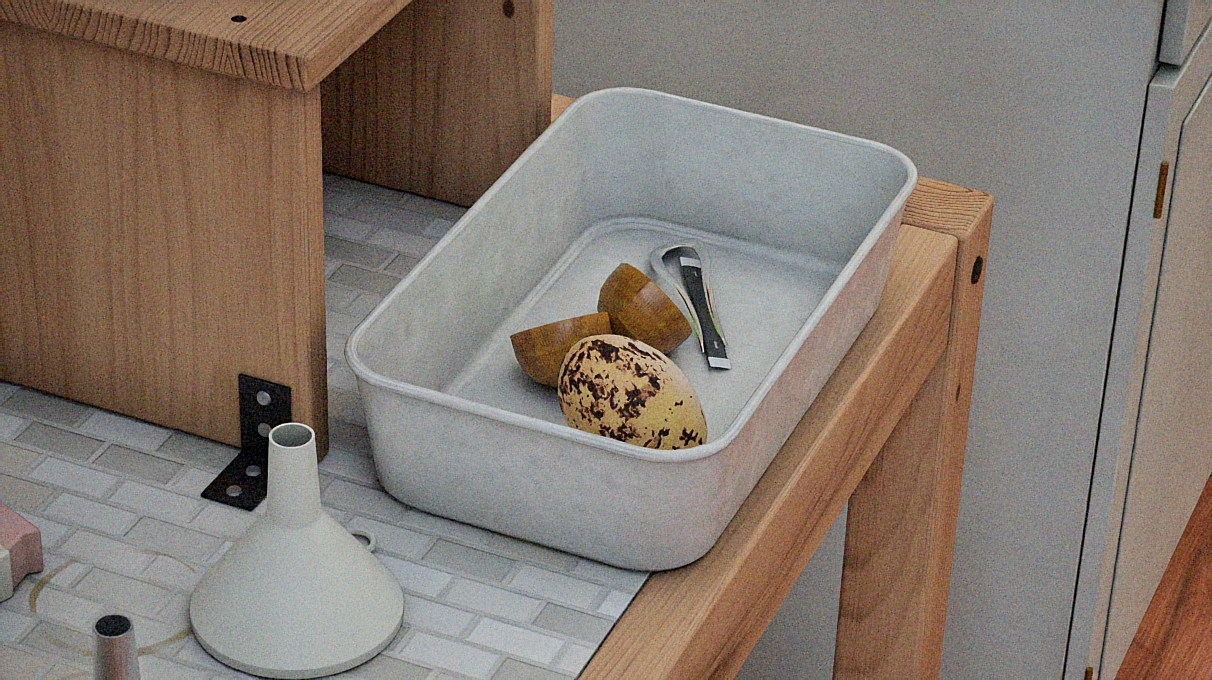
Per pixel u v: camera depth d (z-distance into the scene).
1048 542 2.354
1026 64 2.155
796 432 1.627
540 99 1.755
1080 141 2.168
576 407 1.540
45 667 1.441
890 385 1.735
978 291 1.873
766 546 1.567
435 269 1.607
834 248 1.756
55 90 1.523
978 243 1.840
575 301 1.724
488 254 1.665
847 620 1.990
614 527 1.499
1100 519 2.326
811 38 2.216
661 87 2.290
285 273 1.521
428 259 1.600
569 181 1.753
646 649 1.466
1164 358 2.359
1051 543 2.353
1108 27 2.115
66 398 1.632
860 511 1.941
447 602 1.493
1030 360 2.278
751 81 2.255
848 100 2.229
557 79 2.324
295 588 1.434
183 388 1.589
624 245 1.777
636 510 1.486
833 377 1.673
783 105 2.254
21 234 1.581
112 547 1.522
